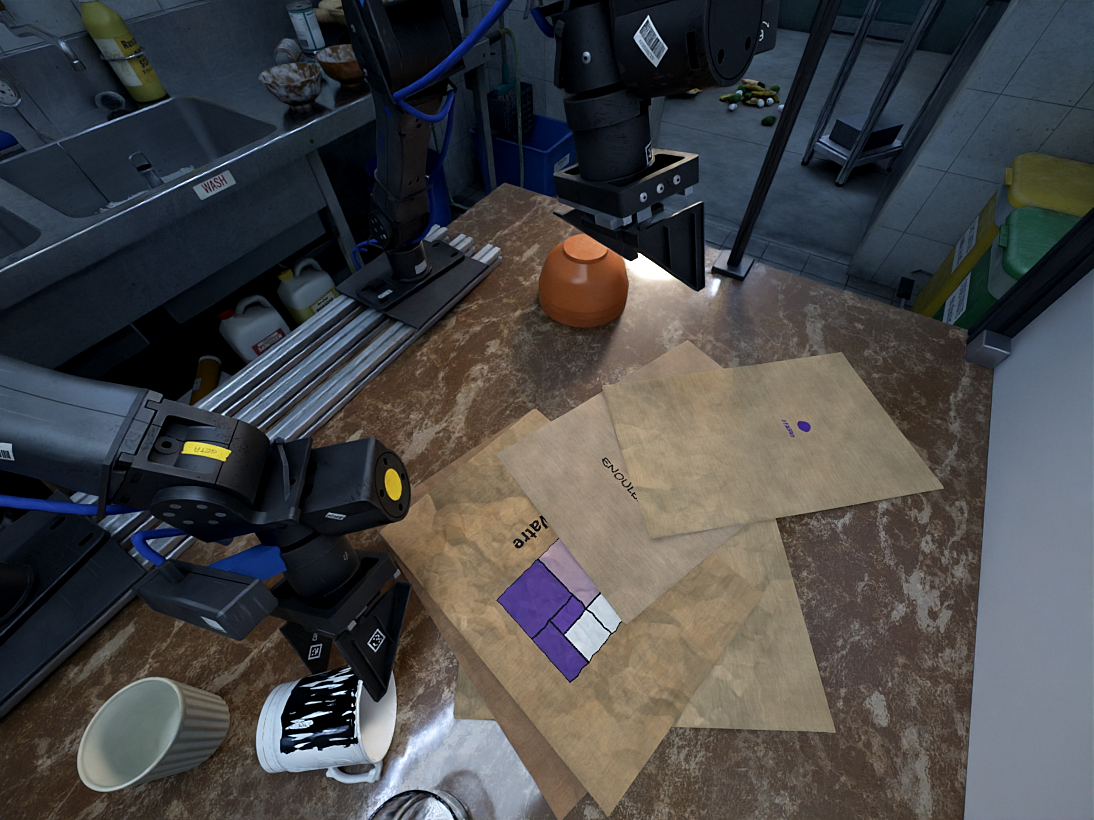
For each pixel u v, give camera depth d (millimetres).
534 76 2258
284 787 405
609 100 293
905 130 2982
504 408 649
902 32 3925
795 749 417
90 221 880
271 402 622
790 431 618
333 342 689
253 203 1123
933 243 1855
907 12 3831
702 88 257
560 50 287
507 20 2140
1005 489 532
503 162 2296
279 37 1499
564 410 646
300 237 1306
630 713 431
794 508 552
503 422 635
